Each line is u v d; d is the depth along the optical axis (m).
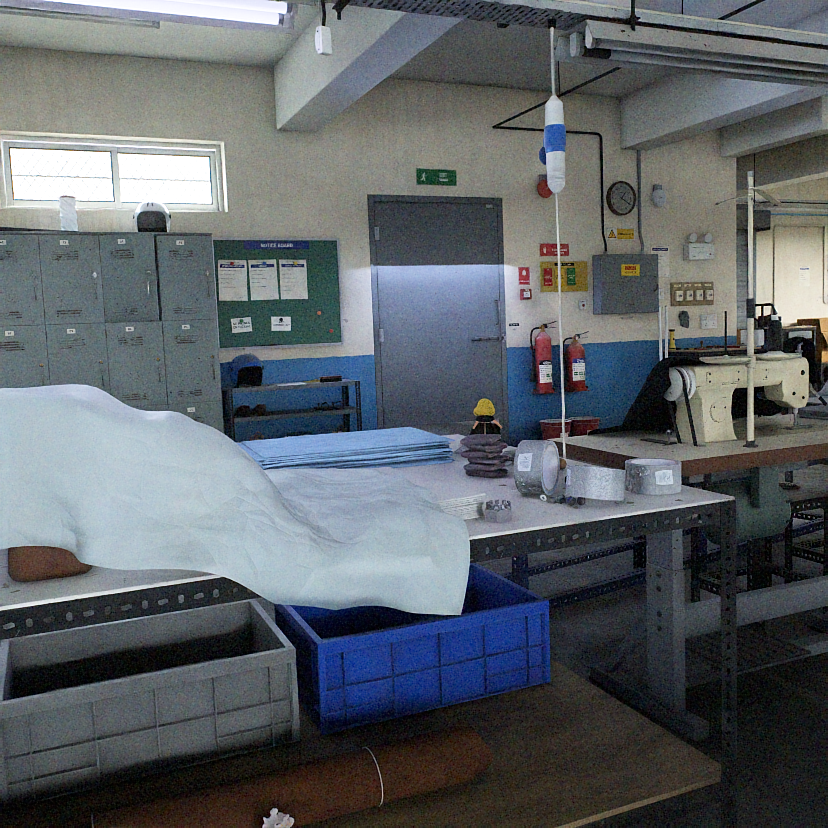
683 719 2.260
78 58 5.797
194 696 1.810
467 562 1.396
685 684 2.496
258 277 6.377
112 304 5.538
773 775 2.066
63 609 1.183
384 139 6.708
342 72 4.991
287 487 1.607
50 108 5.752
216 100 6.178
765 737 2.252
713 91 6.513
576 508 1.609
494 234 7.156
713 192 8.041
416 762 1.650
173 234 5.682
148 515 1.290
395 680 1.982
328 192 6.561
